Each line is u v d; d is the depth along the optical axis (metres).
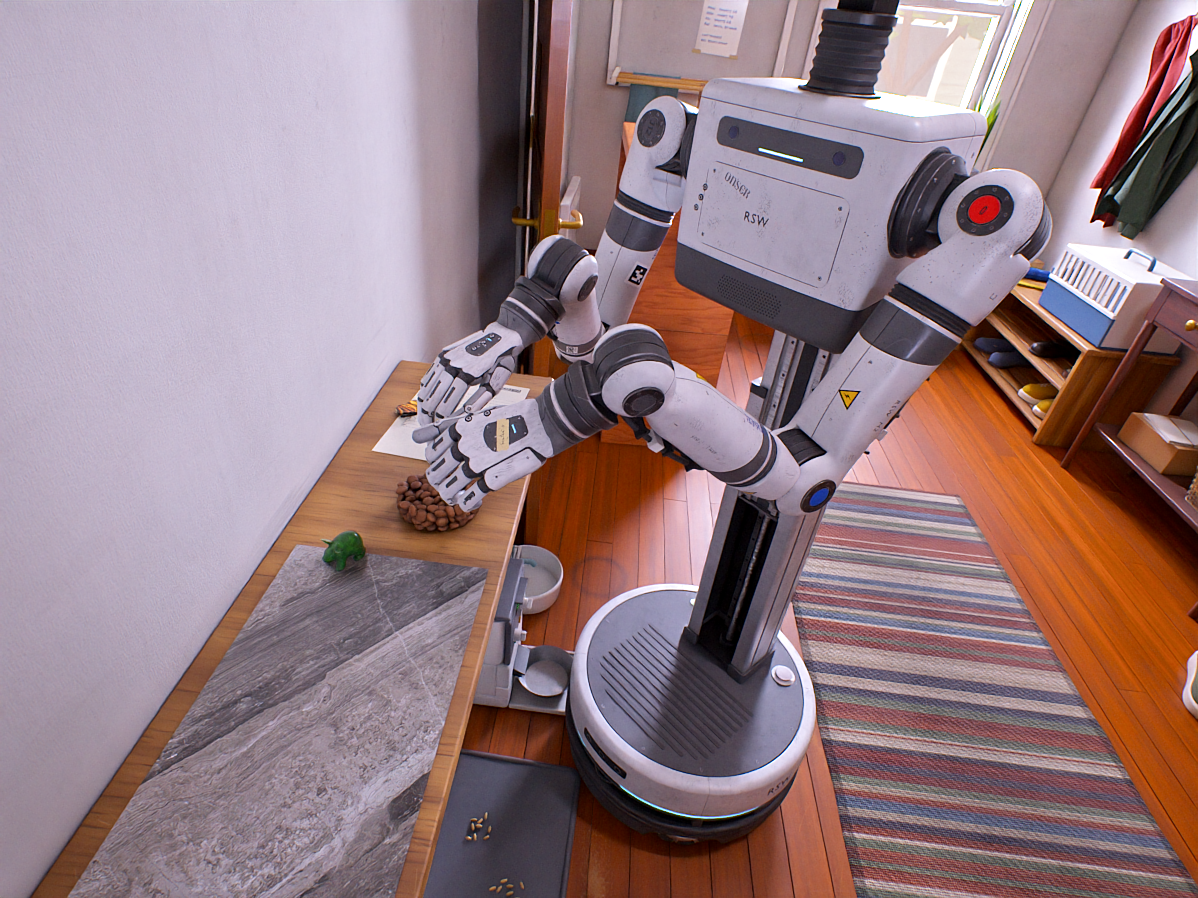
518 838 1.369
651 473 2.457
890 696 1.734
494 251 1.883
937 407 3.069
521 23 1.871
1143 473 2.343
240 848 0.500
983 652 1.882
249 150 0.626
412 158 1.090
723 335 2.331
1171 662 1.918
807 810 1.473
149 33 0.483
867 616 1.958
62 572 0.463
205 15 0.541
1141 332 2.393
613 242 0.988
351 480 0.871
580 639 1.486
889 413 0.732
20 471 0.420
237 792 0.533
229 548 0.676
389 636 0.670
